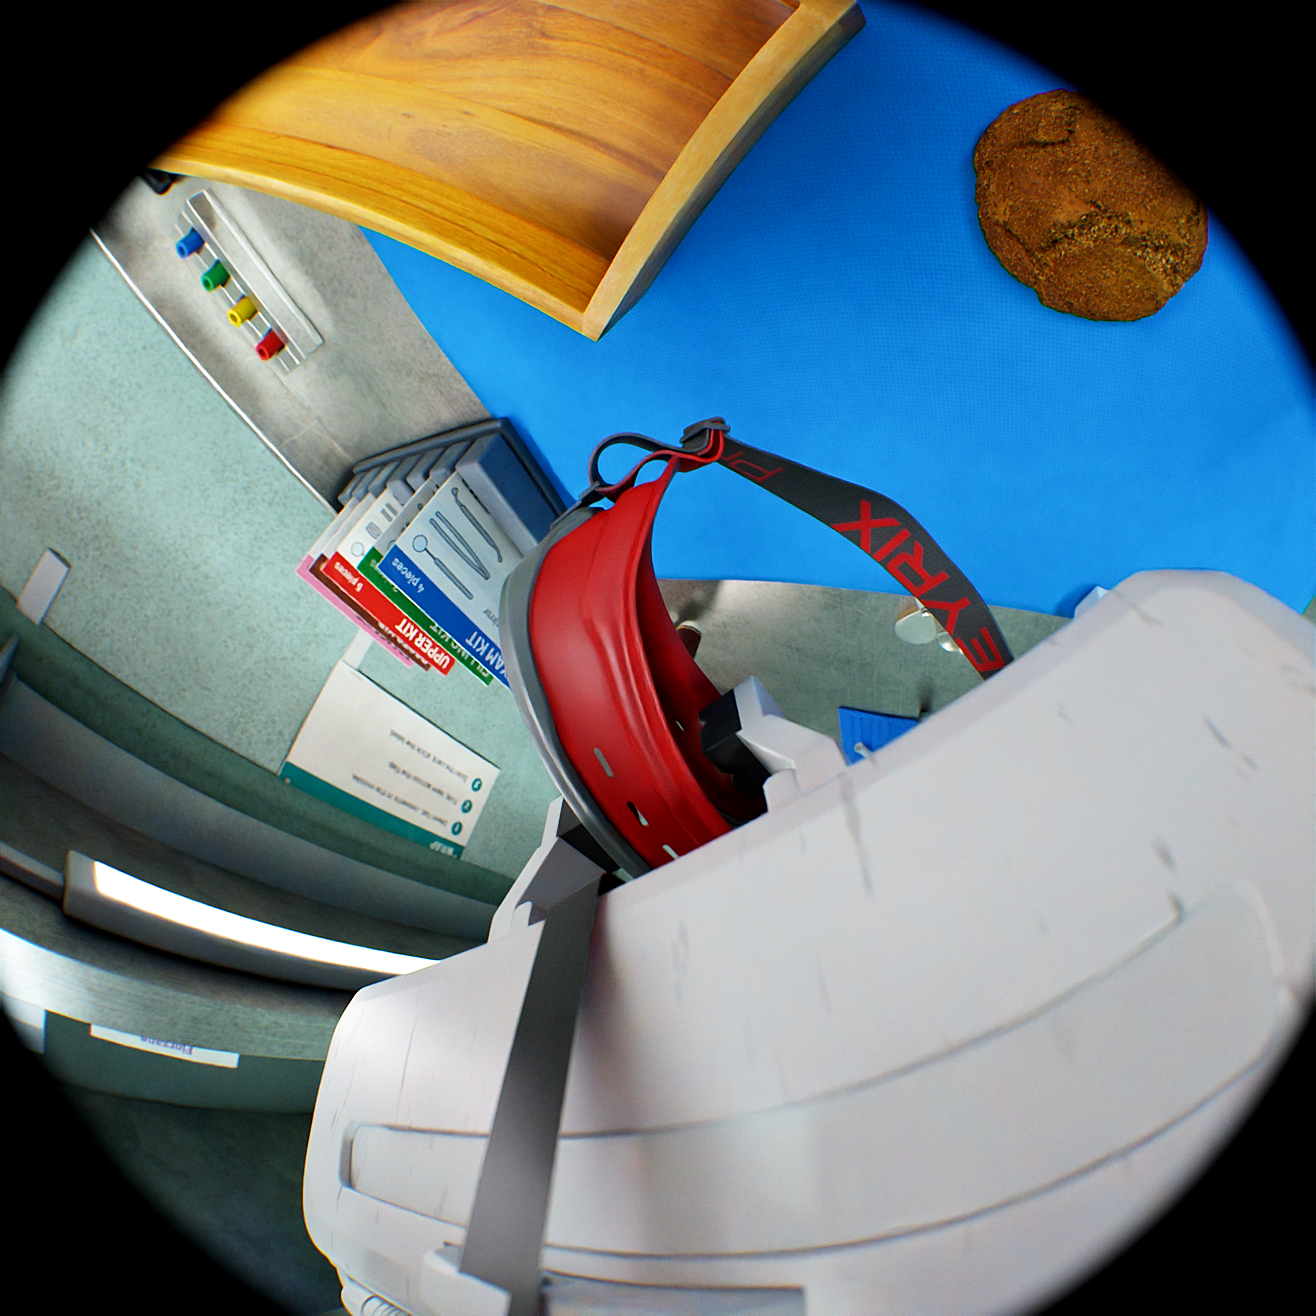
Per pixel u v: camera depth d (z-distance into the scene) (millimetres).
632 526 93
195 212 128
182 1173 180
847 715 462
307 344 241
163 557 294
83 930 128
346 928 433
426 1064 70
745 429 237
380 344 248
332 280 203
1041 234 91
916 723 424
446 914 650
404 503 337
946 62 56
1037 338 131
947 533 240
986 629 118
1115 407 133
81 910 131
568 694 96
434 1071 67
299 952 266
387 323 231
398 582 280
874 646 358
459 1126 55
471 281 196
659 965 59
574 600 94
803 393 205
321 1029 230
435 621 310
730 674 484
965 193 98
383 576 297
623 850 105
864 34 57
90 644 243
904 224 119
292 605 420
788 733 87
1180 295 78
